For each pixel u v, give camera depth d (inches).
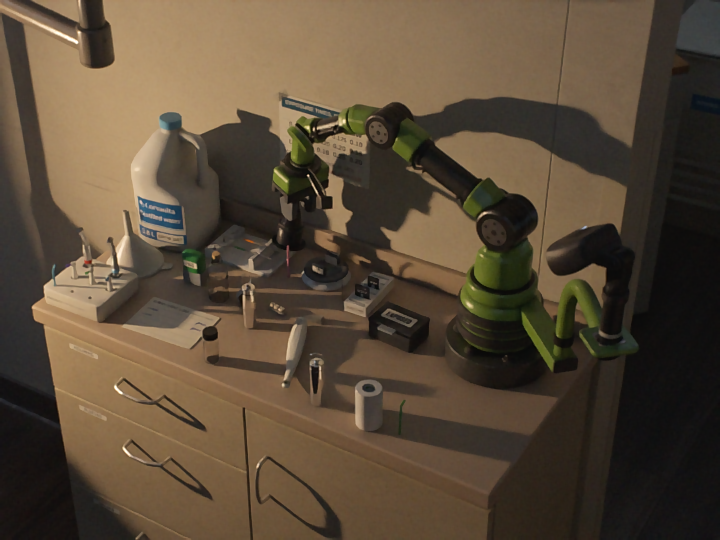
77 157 110.85
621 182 81.52
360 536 87.05
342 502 86.31
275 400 84.62
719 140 151.82
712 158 153.55
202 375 87.13
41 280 123.23
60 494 126.18
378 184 93.00
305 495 88.25
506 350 84.01
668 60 80.53
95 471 102.24
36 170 115.02
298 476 87.63
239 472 91.29
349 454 83.37
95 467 101.94
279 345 89.47
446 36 83.43
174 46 97.64
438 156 82.25
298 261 98.03
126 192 109.51
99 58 82.67
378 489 83.48
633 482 124.89
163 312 93.12
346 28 87.62
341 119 85.88
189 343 89.96
